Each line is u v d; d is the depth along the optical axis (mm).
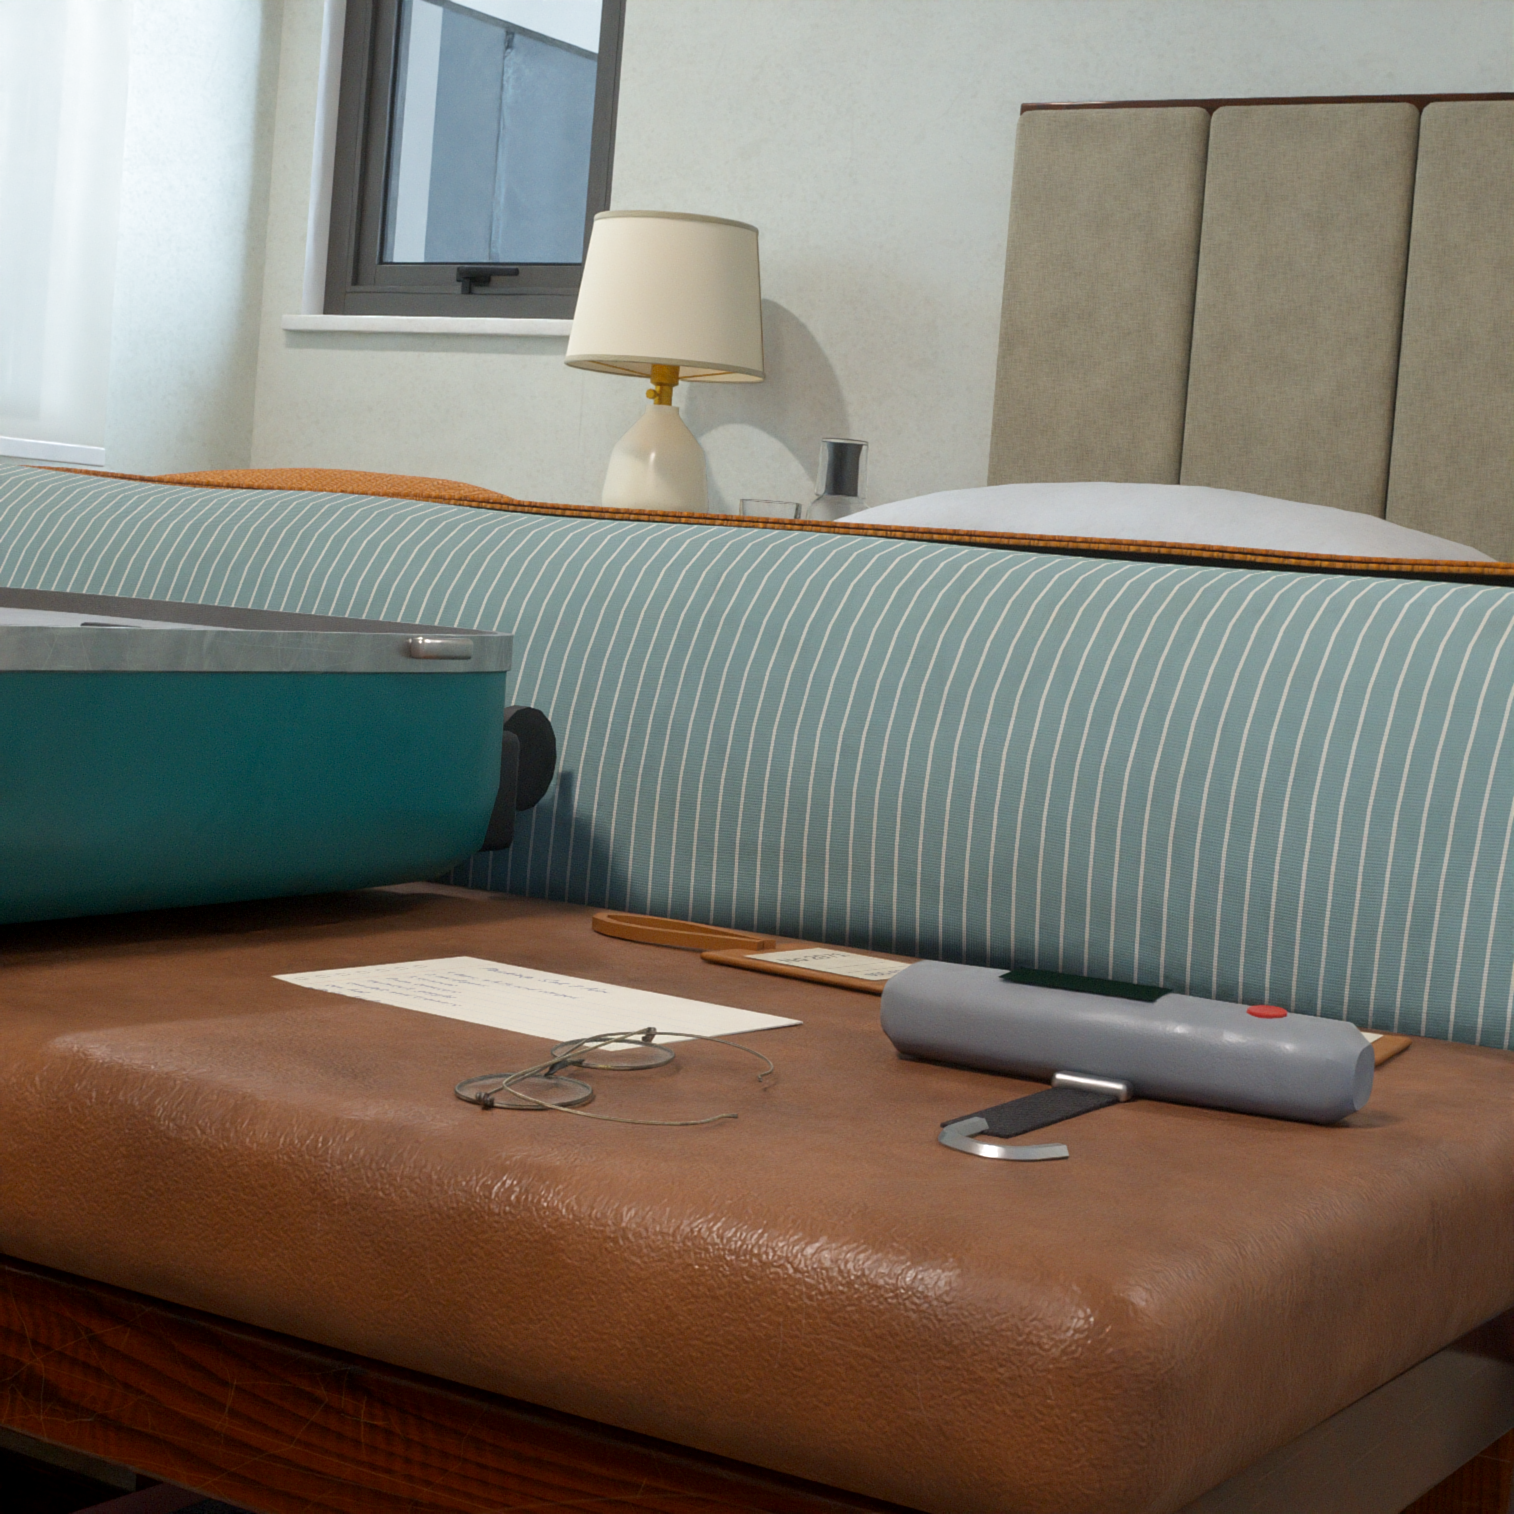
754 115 3670
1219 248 3260
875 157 3573
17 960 892
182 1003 834
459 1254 662
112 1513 1010
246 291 4101
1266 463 3231
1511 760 993
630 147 3776
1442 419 3119
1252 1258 635
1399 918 1004
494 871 1226
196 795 943
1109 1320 580
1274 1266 640
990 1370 586
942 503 2916
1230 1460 621
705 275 3438
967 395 3504
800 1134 708
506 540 1282
